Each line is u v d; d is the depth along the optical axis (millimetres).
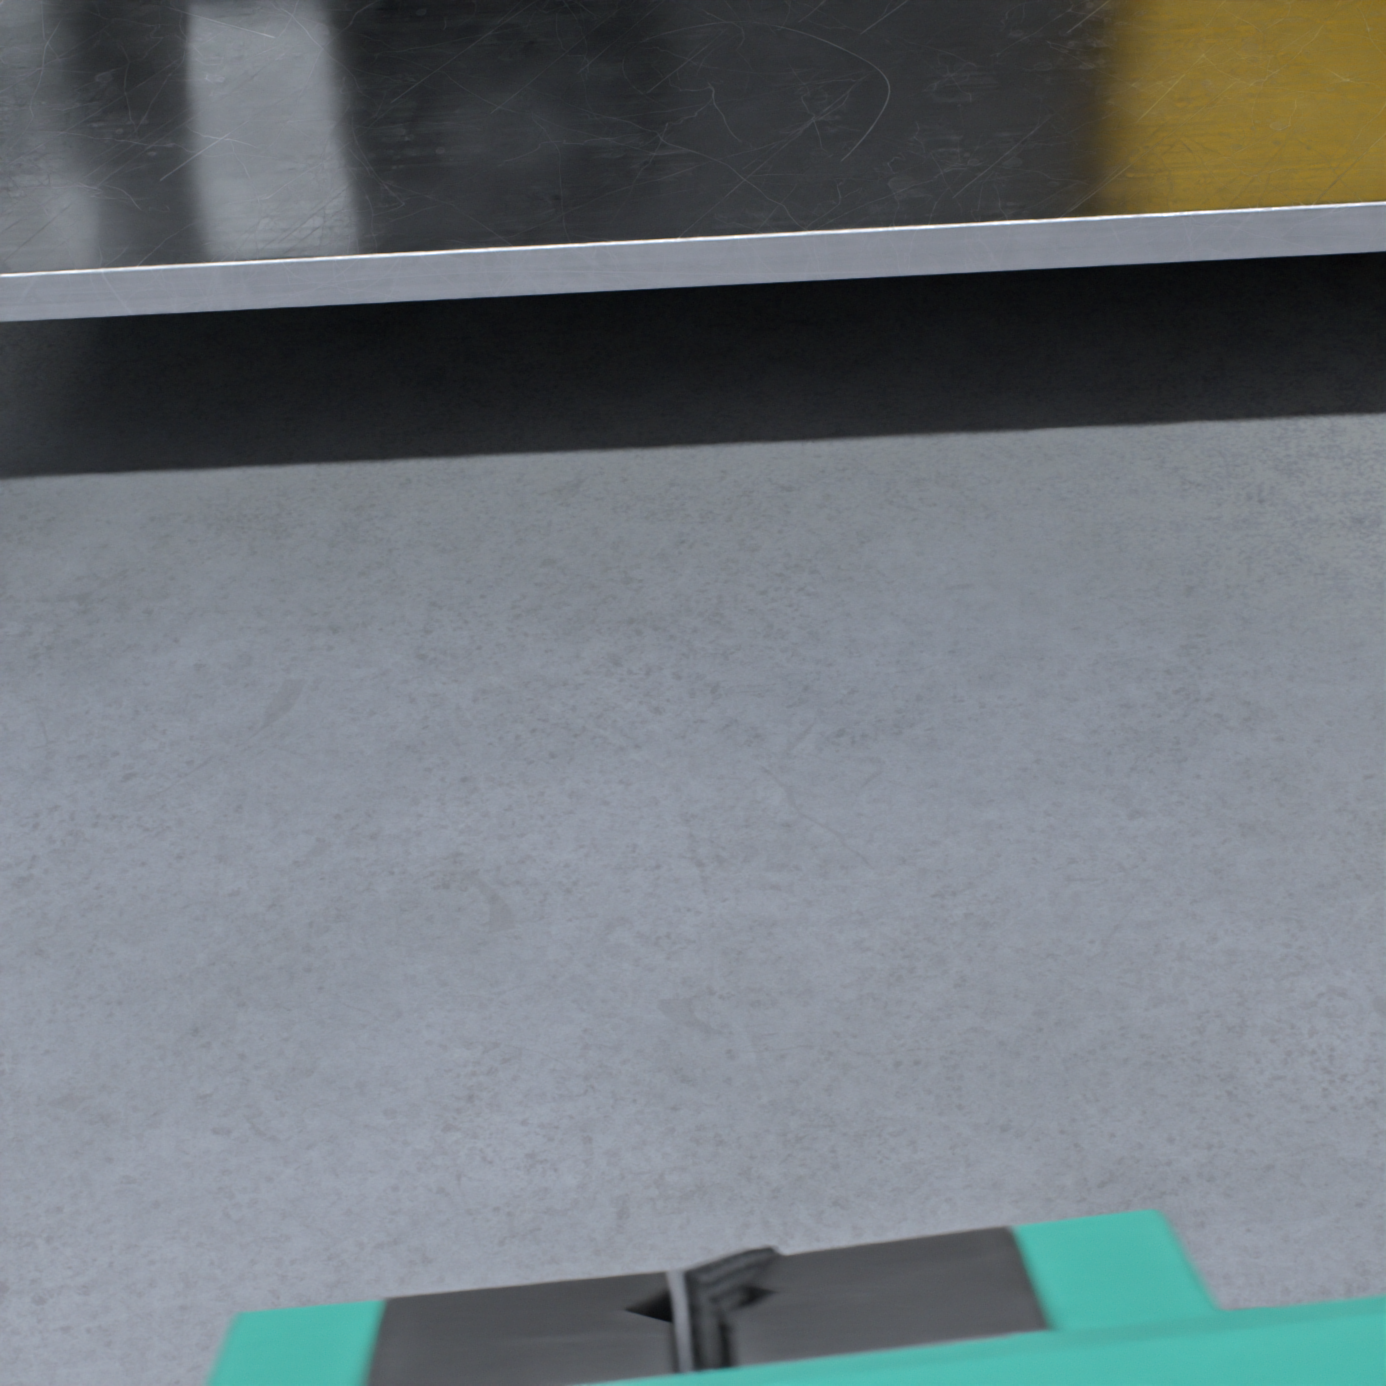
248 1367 127
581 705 2099
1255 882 1953
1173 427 2224
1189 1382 80
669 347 2325
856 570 2159
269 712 2119
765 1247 134
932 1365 84
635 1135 1869
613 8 2187
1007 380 2270
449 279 2041
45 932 2010
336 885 2015
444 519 2226
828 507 2201
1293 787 2000
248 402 2325
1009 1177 1828
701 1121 1872
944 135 2064
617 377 2308
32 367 2372
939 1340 121
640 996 1936
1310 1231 1787
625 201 2048
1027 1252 131
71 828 2066
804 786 2036
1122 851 1978
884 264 2021
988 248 2012
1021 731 2051
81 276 2051
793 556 2173
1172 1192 1812
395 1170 1868
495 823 2038
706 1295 126
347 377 2334
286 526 2235
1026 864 1978
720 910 1975
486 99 2131
